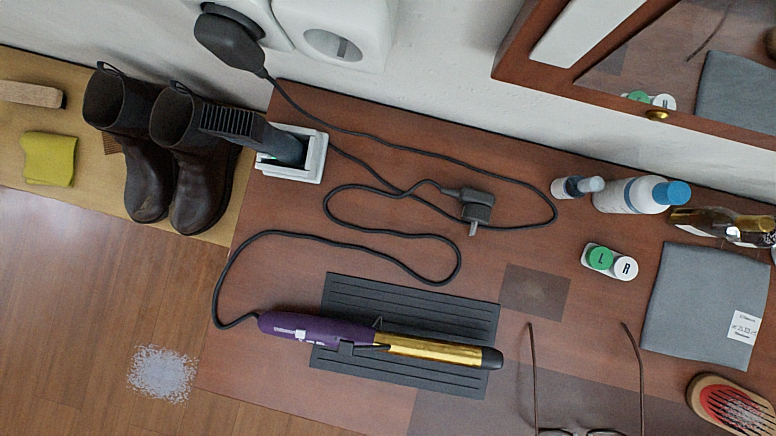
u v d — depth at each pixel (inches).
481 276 17.27
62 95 28.38
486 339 17.04
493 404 17.04
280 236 17.38
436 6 8.41
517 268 17.28
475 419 17.01
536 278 17.26
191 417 45.98
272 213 17.43
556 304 17.21
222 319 17.24
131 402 46.08
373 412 17.04
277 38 8.83
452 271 17.29
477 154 17.50
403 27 9.80
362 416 17.04
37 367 46.30
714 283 17.10
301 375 17.12
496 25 8.55
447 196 17.43
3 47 29.47
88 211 47.07
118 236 46.92
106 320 46.50
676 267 17.13
